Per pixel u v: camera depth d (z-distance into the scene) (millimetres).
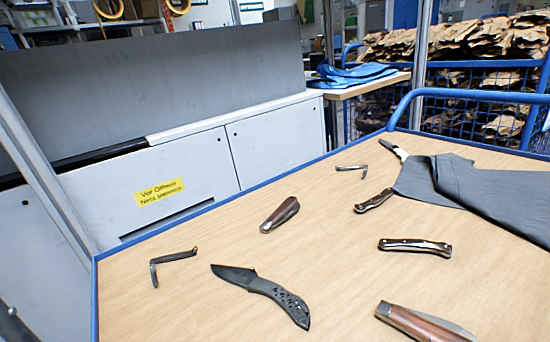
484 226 417
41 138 647
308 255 414
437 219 447
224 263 423
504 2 5319
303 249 427
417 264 370
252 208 554
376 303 327
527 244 375
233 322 330
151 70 735
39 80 614
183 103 810
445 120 1511
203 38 786
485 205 437
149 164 755
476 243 389
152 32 7187
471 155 628
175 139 781
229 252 444
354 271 374
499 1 5314
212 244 469
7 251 632
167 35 732
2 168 624
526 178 512
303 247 431
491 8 5347
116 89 703
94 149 716
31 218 639
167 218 846
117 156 712
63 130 666
